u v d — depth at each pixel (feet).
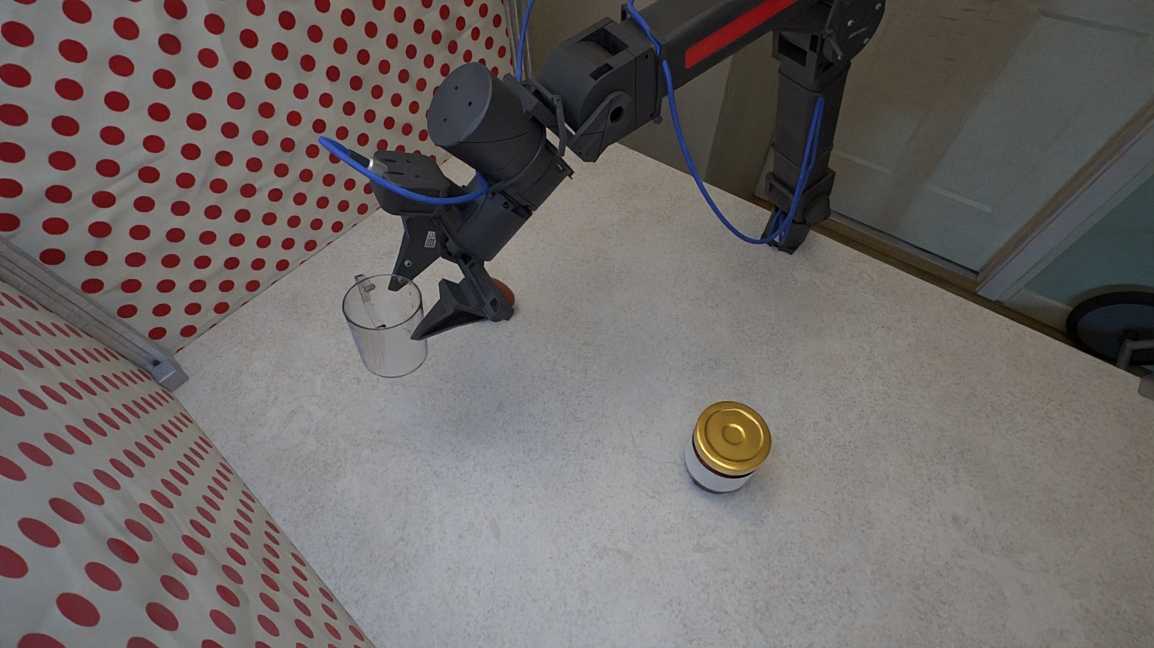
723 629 1.612
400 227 2.748
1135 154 4.038
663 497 1.856
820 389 2.062
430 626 1.666
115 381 1.746
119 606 0.824
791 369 2.121
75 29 1.562
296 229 2.512
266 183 2.275
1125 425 1.905
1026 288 5.318
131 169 1.858
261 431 2.104
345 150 1.045
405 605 1.705
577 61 1.181
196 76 1.865
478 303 1.297
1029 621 1.576
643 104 1.254
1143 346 4.563
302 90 2.185
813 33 1.389
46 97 1.590
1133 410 1.935
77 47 1.585
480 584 1.728
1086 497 1.770
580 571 1.732
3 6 1.429
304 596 1.514
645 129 4.964
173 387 2.231
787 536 1.756
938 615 1.599
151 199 1.958
